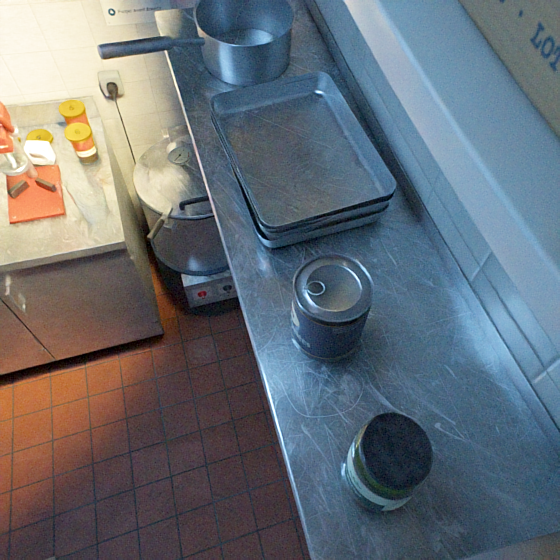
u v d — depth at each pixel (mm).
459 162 185
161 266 2355
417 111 206
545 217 162
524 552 804
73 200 1884
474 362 714
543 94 180
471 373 705
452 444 655
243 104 916
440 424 667
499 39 197
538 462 648
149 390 2432
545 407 653
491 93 192
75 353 2351
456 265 762
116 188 1974
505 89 193
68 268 1857
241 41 1073
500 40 196
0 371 2295
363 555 590
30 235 1798
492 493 628
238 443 2311
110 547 2106
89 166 1973
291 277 780
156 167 2049
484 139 180
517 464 646
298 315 644
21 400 2404
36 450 2292
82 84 2003
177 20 1105
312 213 799
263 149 869
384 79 864
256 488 2217
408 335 732
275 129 895
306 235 792
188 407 2392
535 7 178
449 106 189
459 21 214
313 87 940
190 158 1988
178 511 2169
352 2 244
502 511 619
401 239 822
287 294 764
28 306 1975
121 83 1993
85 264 1864
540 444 660
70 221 1834
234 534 2129
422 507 617
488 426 668
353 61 972
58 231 1810
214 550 2101
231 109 913
